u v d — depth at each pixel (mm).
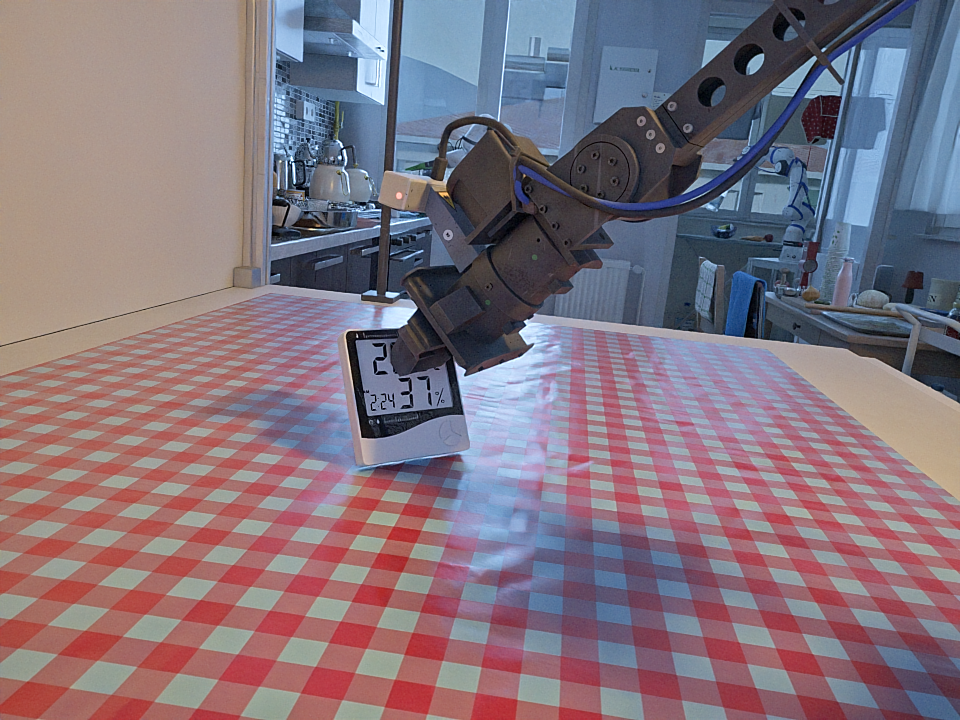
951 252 3146
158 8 1050
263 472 552
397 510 510
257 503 501
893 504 611
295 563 429
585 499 559
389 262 3194
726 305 6193
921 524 575
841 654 392
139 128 1037
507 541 480
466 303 554
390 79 1294
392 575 426
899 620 432
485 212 555
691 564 474
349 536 467
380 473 571
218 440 608
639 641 386
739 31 5768
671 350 1169
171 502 491
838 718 342
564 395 845
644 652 377
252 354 895
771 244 5648
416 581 422
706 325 3189
